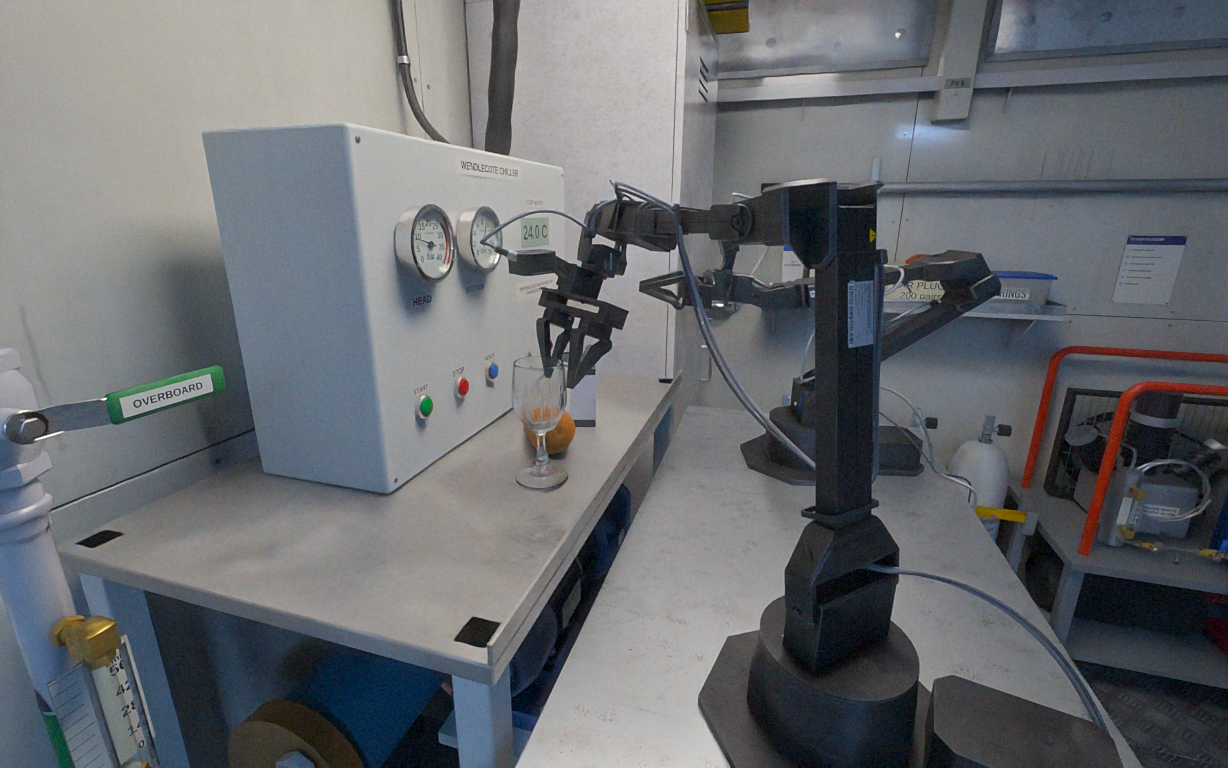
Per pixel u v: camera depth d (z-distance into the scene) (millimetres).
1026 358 1963
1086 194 1793
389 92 1076
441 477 749
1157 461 1583
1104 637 1724
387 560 569
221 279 787
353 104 992
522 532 620
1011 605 630
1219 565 1551
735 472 953
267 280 664
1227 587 1464
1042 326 1924
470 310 842
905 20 1793
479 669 440
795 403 981
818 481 435
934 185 1863
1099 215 1797
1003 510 1780
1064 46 1702
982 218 1894
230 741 672
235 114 785
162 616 749
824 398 419
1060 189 1769
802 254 405
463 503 682
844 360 409
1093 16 1657
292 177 615
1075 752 398
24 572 395
